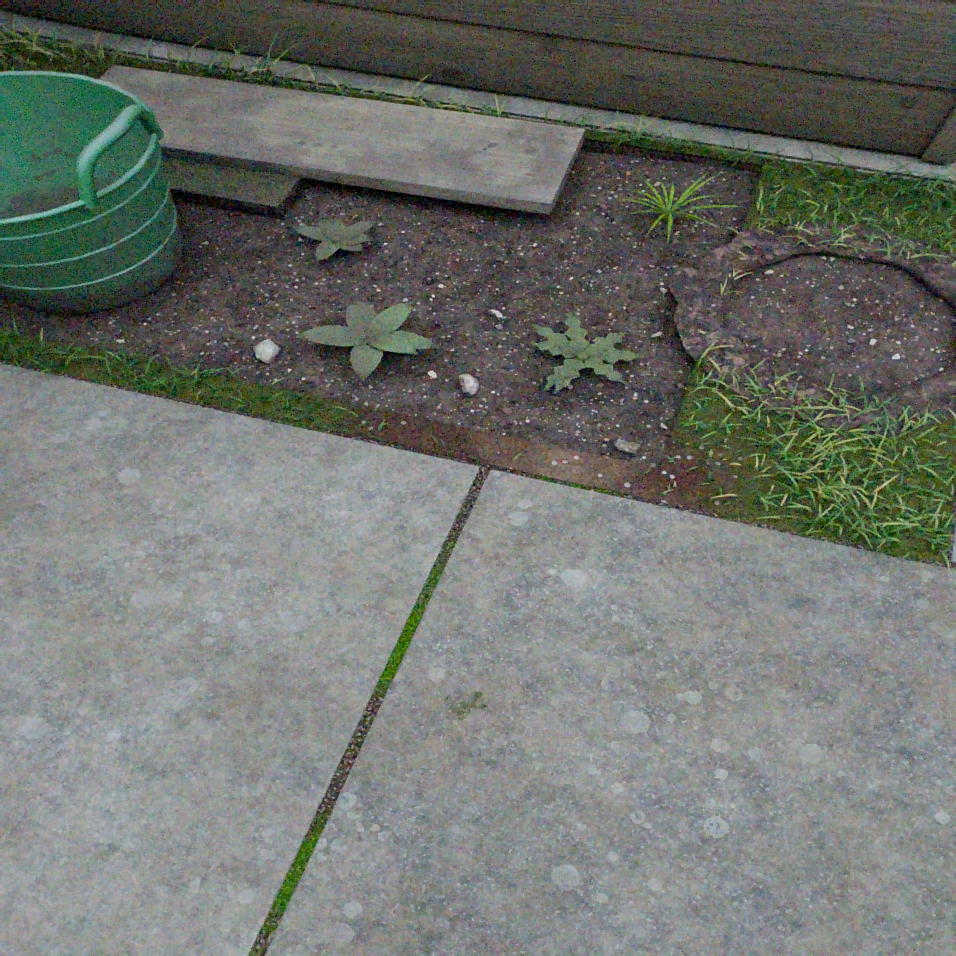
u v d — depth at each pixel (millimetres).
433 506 930
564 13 1163
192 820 756
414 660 835
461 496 937
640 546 903
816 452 954
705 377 1031
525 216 1230
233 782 774
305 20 1283
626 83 1242
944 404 1001
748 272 1138
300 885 728
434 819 757
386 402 1025
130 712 809
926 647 843
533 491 941
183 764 783
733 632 851
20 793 769
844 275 1135
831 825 754
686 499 936
